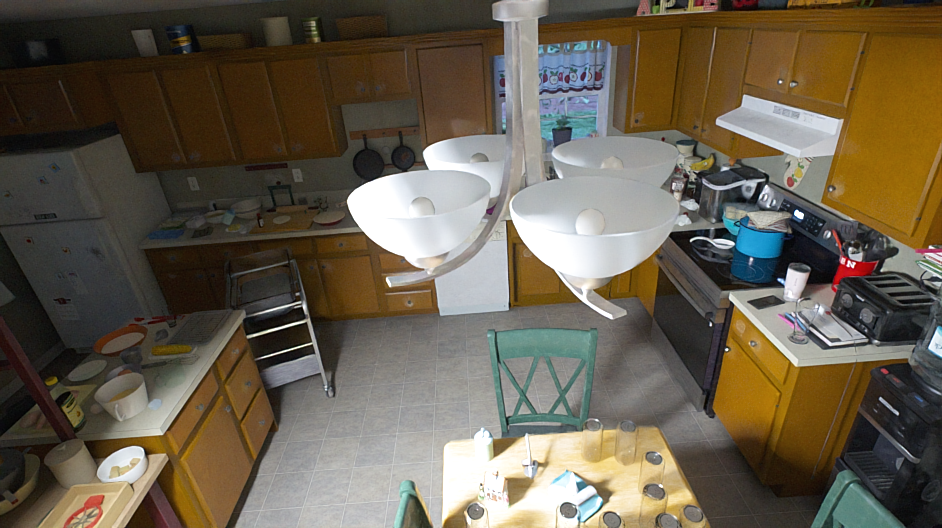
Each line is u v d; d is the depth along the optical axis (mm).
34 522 1661
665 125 3652
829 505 1417
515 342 2153
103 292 3580
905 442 1788
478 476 1742
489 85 3480
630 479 1685
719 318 2511
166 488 2053
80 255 3437
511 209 721
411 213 836
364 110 3826
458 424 2961
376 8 3502
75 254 3432
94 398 1879
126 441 1921
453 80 3438
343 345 3784
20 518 1682
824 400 2087
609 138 1078
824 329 2045
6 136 3671
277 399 3283
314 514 2484
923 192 1699
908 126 1734
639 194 793
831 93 2081
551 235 645
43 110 3164
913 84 1703
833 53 2052
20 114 3190
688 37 3353
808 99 2248
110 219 3401
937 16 1592
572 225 838
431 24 3561
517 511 1609
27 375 1668
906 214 1770
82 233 3361
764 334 2214
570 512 1422
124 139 3573
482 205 783
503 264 3773
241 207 3990
